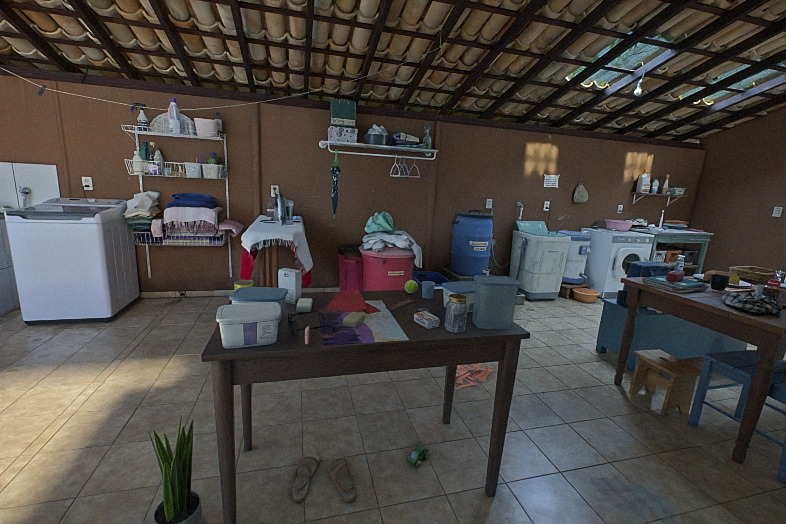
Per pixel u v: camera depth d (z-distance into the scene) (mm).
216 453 1685
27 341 2632
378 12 2761
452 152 4147
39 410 1908
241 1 2529
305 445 1766
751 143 4622
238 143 3550
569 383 2474
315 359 1187
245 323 1092
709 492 1619
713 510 1527
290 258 3932
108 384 2169
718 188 4983
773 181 4410
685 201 5238
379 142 3606
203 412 1965
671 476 1701
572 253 4385
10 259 3126
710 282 2360
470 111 4205
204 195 3477
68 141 3194
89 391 2092
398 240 3103
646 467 1748
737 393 2468
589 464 1746
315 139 3728
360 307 1497
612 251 4332
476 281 1364
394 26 2842
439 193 4216
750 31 3032
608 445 1886
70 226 2786
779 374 1828
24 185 3174
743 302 1794
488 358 1371
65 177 3241
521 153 4379
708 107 4235
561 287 4481
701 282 2196
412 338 1245
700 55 3285
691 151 5061
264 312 1138
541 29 2894
